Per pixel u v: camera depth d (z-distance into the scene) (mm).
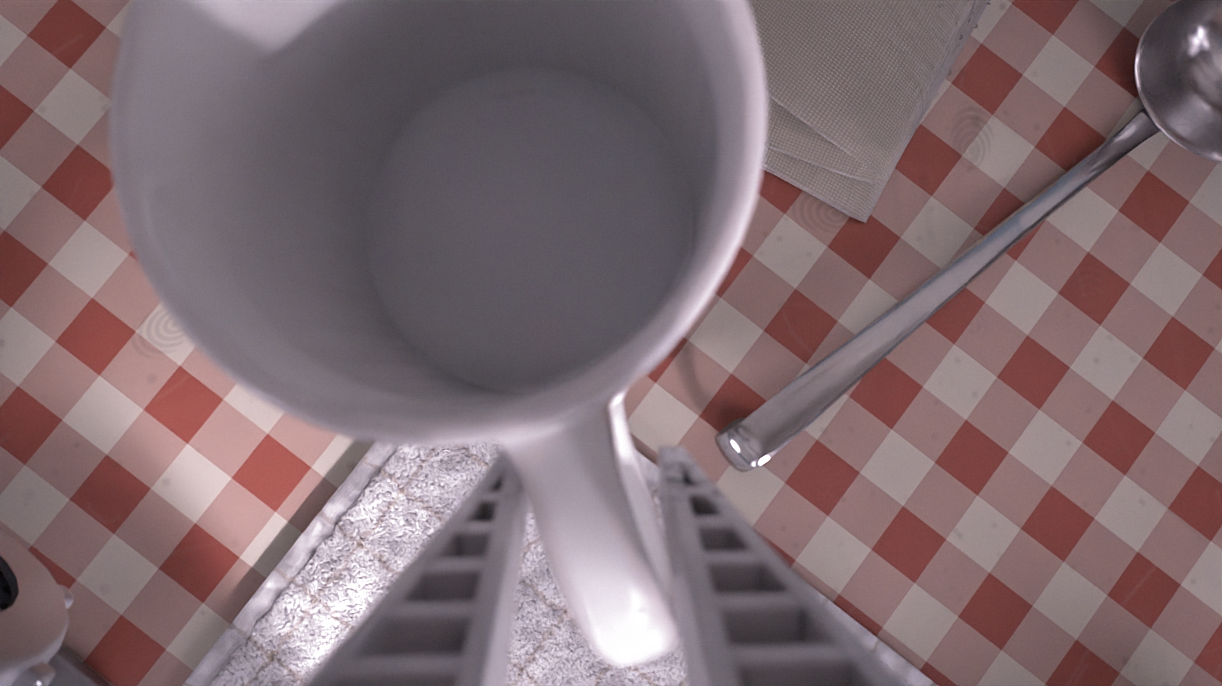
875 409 397
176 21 111
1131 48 414
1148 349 404
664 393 394
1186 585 397
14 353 383
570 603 113
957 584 393
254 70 129
